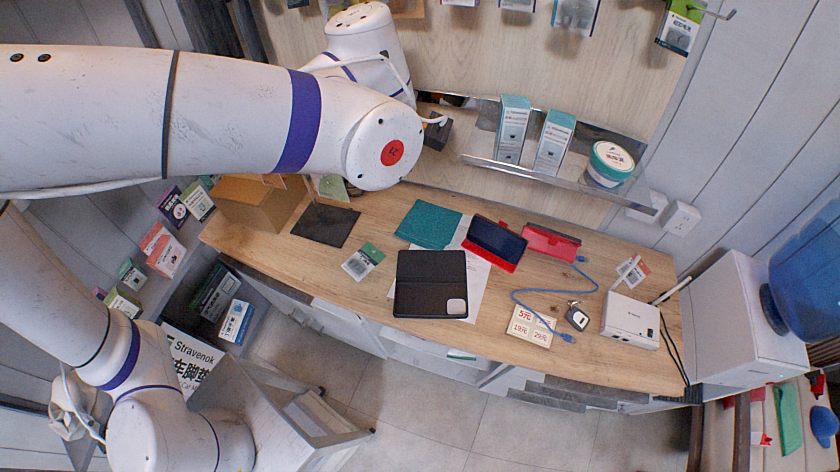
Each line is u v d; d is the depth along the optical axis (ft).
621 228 2.194
